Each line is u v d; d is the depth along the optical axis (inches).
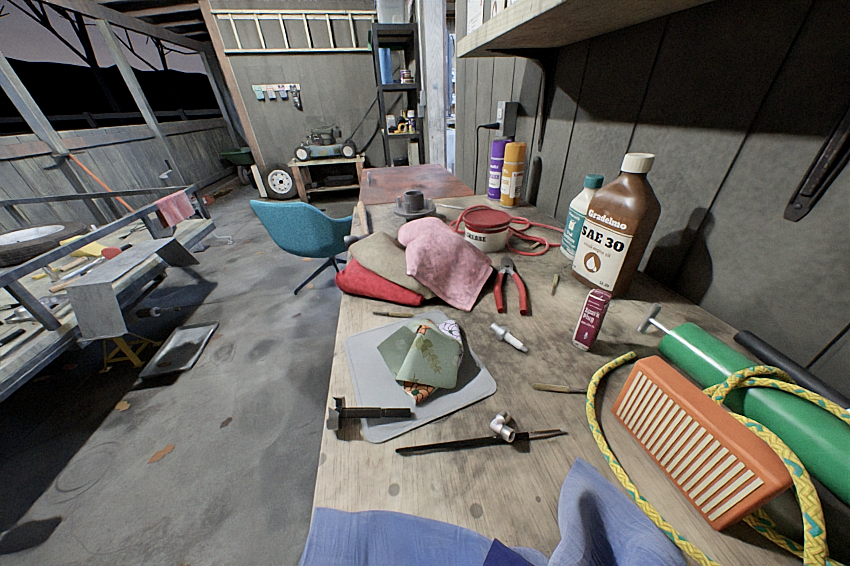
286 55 144.73
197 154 187.47
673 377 10.35
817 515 6.95
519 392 14.00
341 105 160.34
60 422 52.48
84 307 47.34
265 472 44.03
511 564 7.84
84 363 64.83
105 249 64.28
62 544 37.48
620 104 23.23
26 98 94.73
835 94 12.50
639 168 16.58
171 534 37.97
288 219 63.79
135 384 59.28
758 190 15.48
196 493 41.95
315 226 65.62
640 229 17.18
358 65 152.44
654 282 21.72
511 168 34.94
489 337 17.32
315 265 101.02
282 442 47.90
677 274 20.68
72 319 47.68
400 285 20.16
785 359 14.01
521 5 19.31
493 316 18.98
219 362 63.65
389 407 13.46
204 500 41.15
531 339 17.05
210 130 206.37
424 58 93.93
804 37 13.15
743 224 16.32
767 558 8.75
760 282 15.92
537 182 36.96
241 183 218.31
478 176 58.41
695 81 17.73
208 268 101.96
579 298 20.34
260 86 146.93
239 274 97.44
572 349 16.26
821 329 13.86
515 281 21.87
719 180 17.19
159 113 329.73
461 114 63.85
